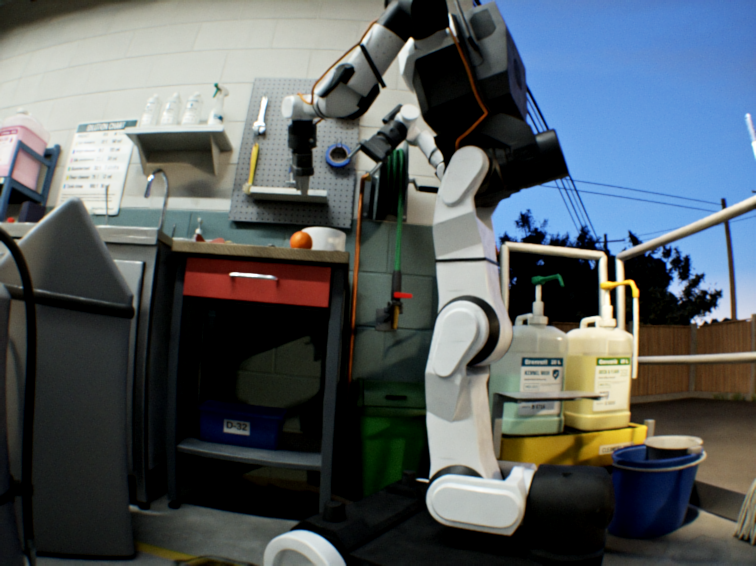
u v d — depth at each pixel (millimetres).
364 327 1812
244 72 1976
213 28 2018
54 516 651
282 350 1770
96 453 756
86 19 2002
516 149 877
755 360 942
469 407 847
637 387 8929
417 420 1499
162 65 1962
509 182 907
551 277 1344
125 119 1888
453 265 923
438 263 942
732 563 642
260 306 1286
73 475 708
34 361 426
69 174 1819
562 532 669
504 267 1821
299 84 1954
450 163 928
